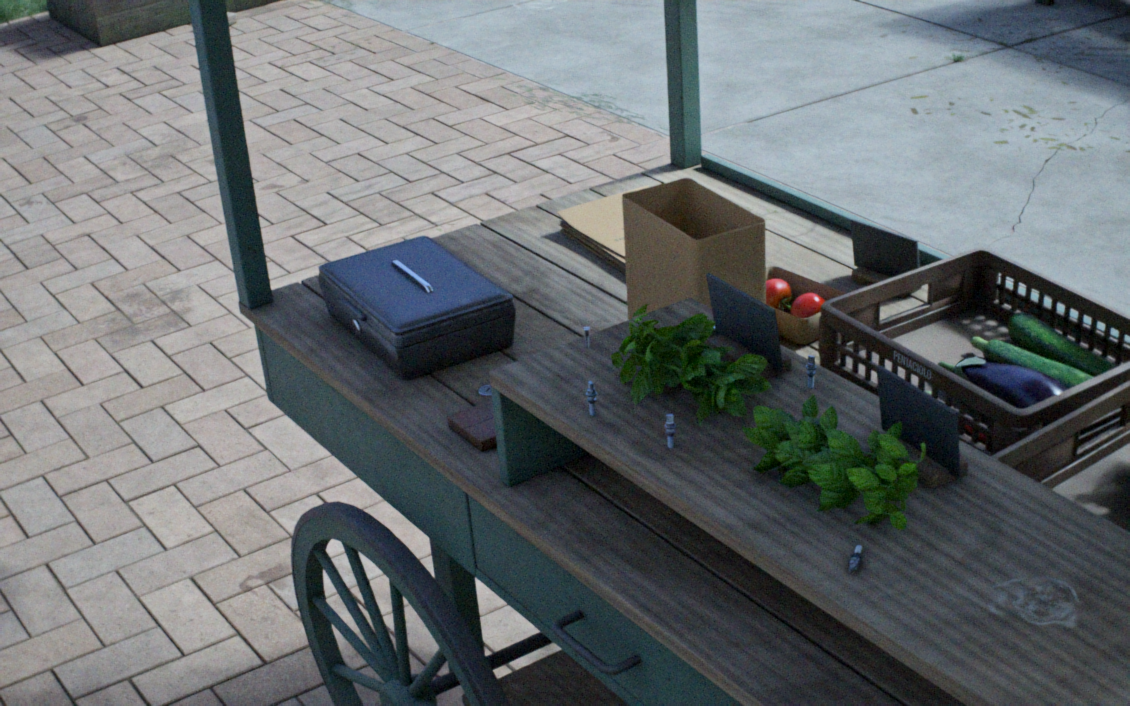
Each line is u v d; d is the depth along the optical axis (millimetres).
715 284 1669
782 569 1366
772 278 2111
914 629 1275
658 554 1637
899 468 1374
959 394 1723
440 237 2366
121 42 6170
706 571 1606
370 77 5495
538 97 5193
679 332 1624
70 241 4399
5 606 2883
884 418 1515
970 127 4771
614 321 2097
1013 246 4008
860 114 4907
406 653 2097
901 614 1294
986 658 1235
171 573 2963
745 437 1554
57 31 6410
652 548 1647
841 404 1597
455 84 5362
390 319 1967
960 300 2033
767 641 1500
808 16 5866
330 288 2102
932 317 2013
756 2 6060
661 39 5685
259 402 3521
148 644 2769
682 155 2536
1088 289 3774
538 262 2269
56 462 3339
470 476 1788
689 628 1526
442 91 5305
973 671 1222
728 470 1504
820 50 5492
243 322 3881
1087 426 1725
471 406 1924
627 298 1998
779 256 2243
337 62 5677
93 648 2764
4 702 2634
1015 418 1657
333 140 4965
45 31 6428
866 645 1483
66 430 3462
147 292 4063
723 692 1493
